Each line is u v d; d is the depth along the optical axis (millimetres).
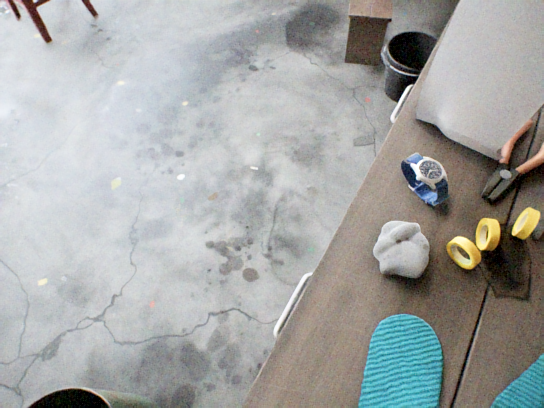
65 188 1570
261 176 1579
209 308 1313
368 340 439
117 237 1454
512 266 478
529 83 433
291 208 1502
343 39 1999
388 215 518
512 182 540
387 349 430
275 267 1382
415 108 613
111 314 1309
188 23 2094
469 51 450
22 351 1255
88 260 1410
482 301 459
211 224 1474
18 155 1661
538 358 424
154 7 2174
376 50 1816
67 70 1926
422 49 1713
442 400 407
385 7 1674
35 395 1189
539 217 512
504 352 429
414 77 1593
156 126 1727
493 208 520
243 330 1275
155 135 1700
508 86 451
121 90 1846
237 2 2180
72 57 1974
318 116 1736
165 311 1311
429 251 491
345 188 1542
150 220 1488
